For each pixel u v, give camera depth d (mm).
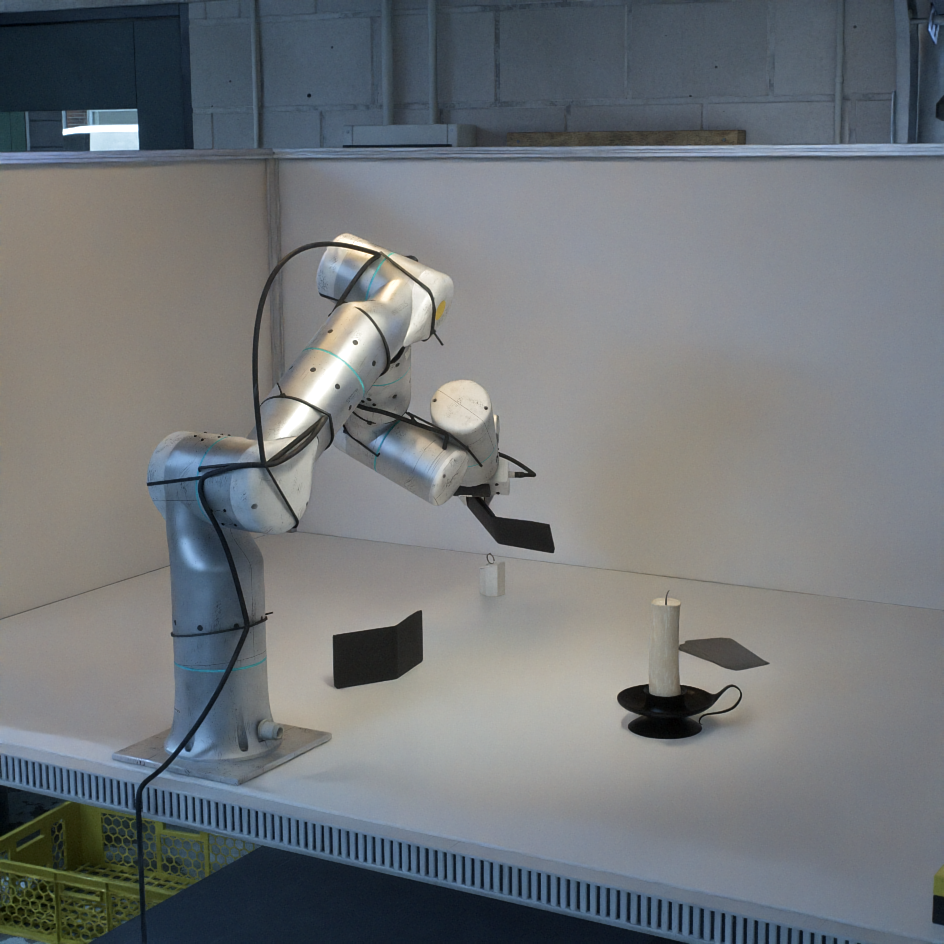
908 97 3468
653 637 2487
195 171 3485
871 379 3127
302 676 2777
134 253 3352
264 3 4262
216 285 3570
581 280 3378
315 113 4245
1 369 3081
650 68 3826
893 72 3582
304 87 4248
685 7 3766
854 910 1918
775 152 3127
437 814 2203
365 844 2165
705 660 2842
